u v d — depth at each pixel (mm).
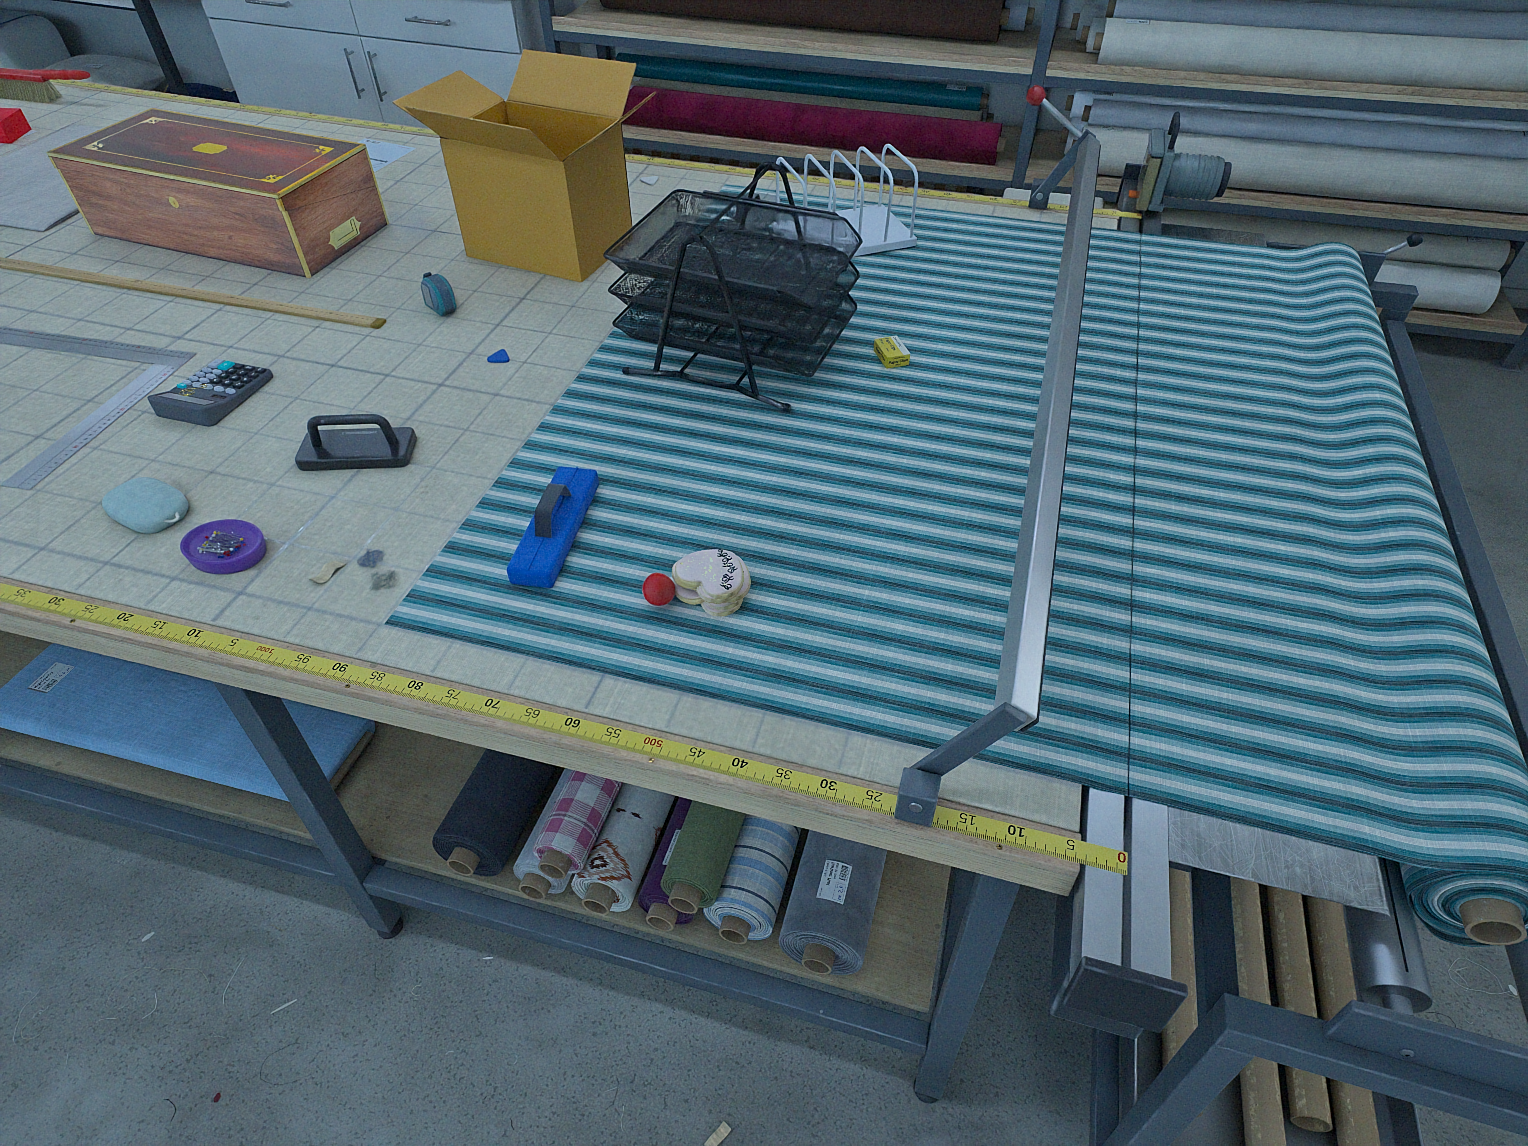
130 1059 1688
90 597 1233
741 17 3336
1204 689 1126
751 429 1490
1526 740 1304
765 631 1187
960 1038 1421
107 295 1774
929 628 1191
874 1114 1620
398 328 1702
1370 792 1028
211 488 1383
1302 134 3071
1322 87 2852
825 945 1484
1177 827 997
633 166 2221
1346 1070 955
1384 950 982
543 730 1080
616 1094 1641
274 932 1845
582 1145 1588
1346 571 1271
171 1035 1715
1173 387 1576
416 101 1763
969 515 1345
